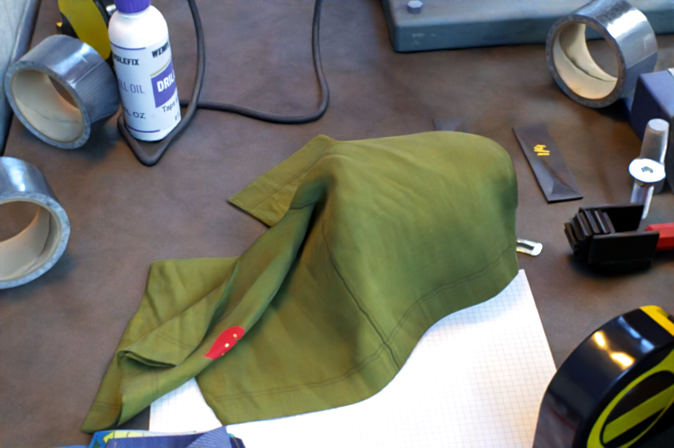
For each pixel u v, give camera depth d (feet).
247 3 3.837
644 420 2.235
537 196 2.981
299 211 2.599
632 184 2.986
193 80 3.465
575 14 3.158
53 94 3.278
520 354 2.535
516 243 2.621
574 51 3.366
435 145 2.557
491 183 2.516
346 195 2.467
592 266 2.763
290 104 3.349
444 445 2.339
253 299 2.581
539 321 2.615
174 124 3.218
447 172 2.502
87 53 3.074
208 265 2.729
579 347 2.121
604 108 3.295
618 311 2.639
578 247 2.688
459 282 2.557
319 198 2.596
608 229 2.670
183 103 3.337
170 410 2.430
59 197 3.025
